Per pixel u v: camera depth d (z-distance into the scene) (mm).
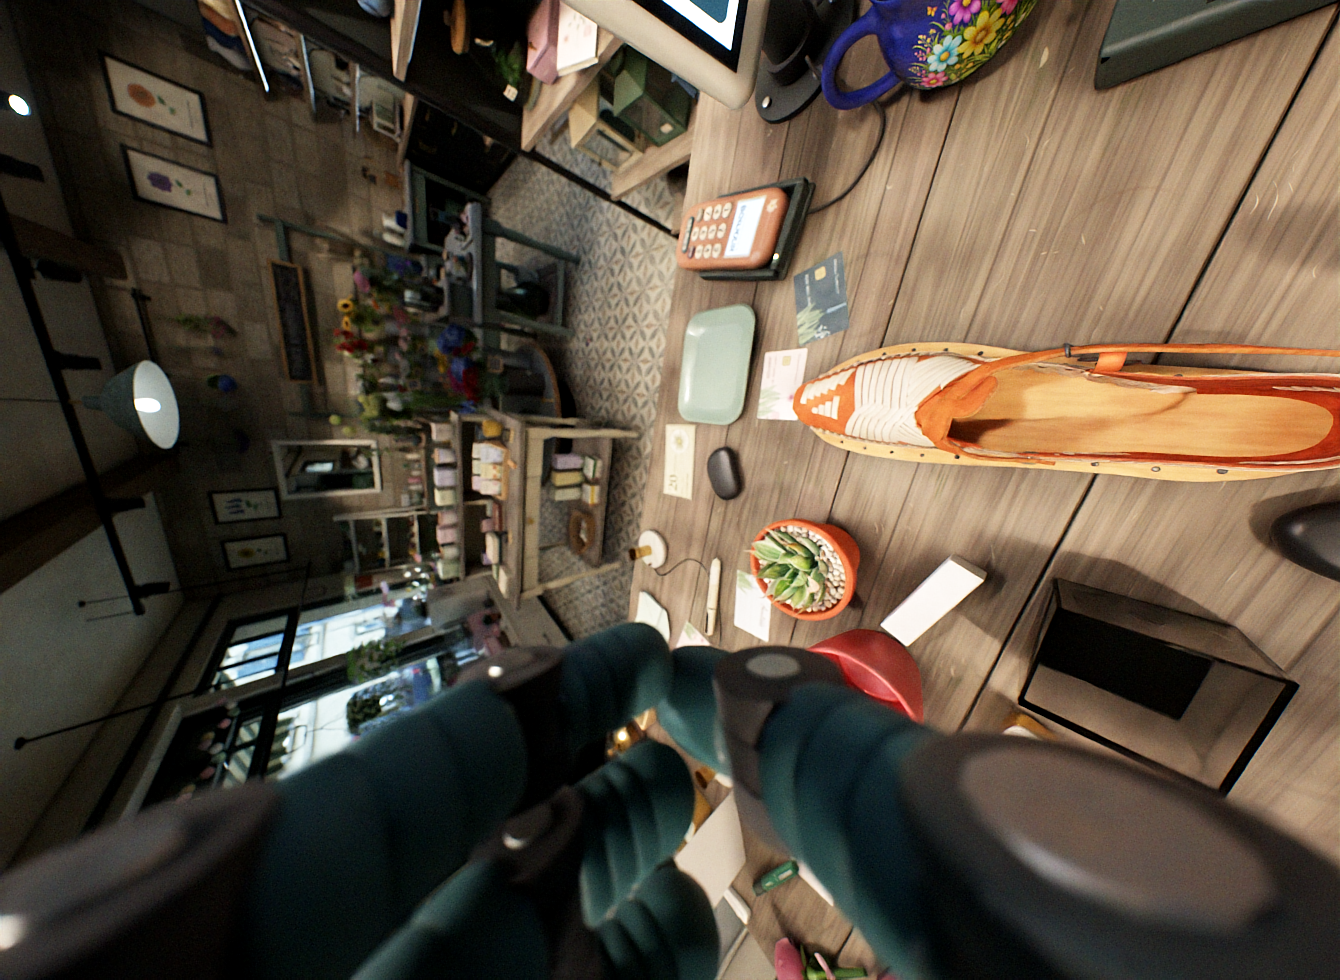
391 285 1817
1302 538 183
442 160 3312
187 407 3132
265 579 3831
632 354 2058
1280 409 185
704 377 509
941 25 230
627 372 2110
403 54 840
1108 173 231
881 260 333
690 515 560
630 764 58
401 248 3762
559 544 2447
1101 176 233
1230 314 202
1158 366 212
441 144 3070
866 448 339
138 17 2475
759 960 618
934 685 326
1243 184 197
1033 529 270
